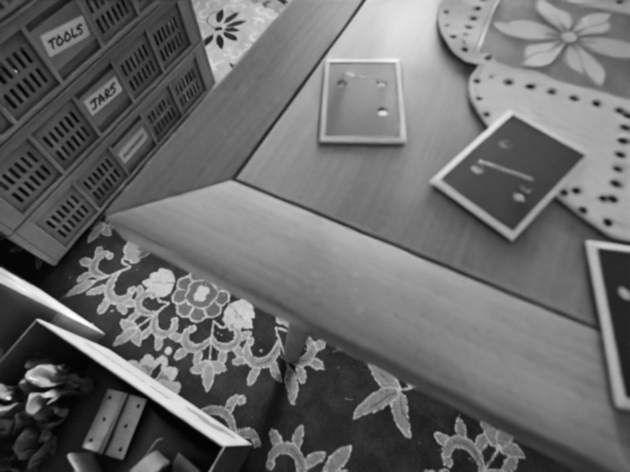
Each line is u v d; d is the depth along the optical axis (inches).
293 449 23.44
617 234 7.50
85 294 29.38
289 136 9.43
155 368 26.34
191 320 27.84
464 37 10.55
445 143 9.01
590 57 9.95
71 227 30.55
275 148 9.27
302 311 7.23
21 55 22.39
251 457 23.38
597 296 6.91
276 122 9.83
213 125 9.75
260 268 7.72
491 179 8.28
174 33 32.26
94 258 30.88
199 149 9.38
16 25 21.35
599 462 5.79
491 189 8.15
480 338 6.78
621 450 5.85
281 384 25.31
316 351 26.21
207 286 29.06
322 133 9.28
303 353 26.20
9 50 21.73
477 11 11.13
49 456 20.36
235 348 26.66
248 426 24.22
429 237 7.84
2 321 19.70
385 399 24.48
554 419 6.10
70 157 28.00
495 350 6.67
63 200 28.89
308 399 24.77
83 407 21.36
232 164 9.08
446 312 7.04
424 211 8.15
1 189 24.43
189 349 26.82
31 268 30.80
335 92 9.94
